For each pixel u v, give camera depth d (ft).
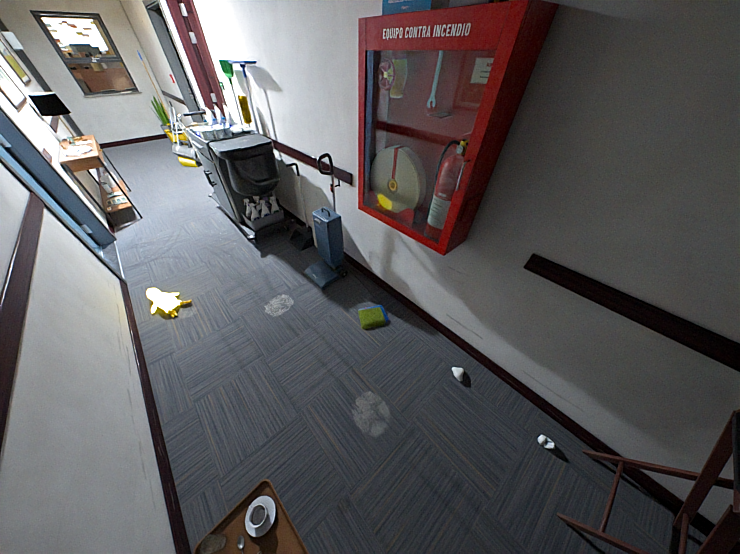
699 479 3.134
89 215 8.515
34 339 3.200
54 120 11.270
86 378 3.675
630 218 2.695
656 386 3.251
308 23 4.831
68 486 2.531
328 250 6.871
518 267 3.918
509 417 4.820
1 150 6.606
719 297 2.477
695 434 3.173
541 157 3.036
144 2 11.752
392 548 3.573
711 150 2.122
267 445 4.512
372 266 7.313
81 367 3.711
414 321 6.523
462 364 5.631
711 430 3.028
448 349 5.912
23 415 2.521
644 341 3.120
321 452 4.427
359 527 3.732
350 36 4.261
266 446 4.501
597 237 2.988
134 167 15.230
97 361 4.151
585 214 2.972
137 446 3.859
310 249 8.890
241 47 7.126
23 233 4.198
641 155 2.429
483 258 4.325
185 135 17.629
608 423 4.001
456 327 5.732
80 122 16.905
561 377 4.259
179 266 8.252
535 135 2.980
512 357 4.879
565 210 3.104
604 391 3.805
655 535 3.648
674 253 2.569
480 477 4.153
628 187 2.597
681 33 1.978
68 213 8.200
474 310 5.058
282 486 4.088
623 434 3.897
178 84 14.151
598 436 4.251
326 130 5.960
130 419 4.081
